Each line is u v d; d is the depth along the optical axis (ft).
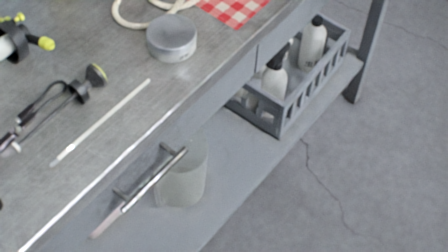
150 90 3.104
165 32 3.206
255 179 5.352
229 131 5.648
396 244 5.727
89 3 3.473
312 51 5.793
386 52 7.217
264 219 5.859
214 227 5.065
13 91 3.075
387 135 6.490
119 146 2.897
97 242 4.946
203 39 3.326
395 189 6.093
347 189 6.080
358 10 7.633
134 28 3.339
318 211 5.925
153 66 3.200
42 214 2.668
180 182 5.311
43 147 2.879
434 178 6.181
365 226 5.837
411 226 5.845
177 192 5.252
